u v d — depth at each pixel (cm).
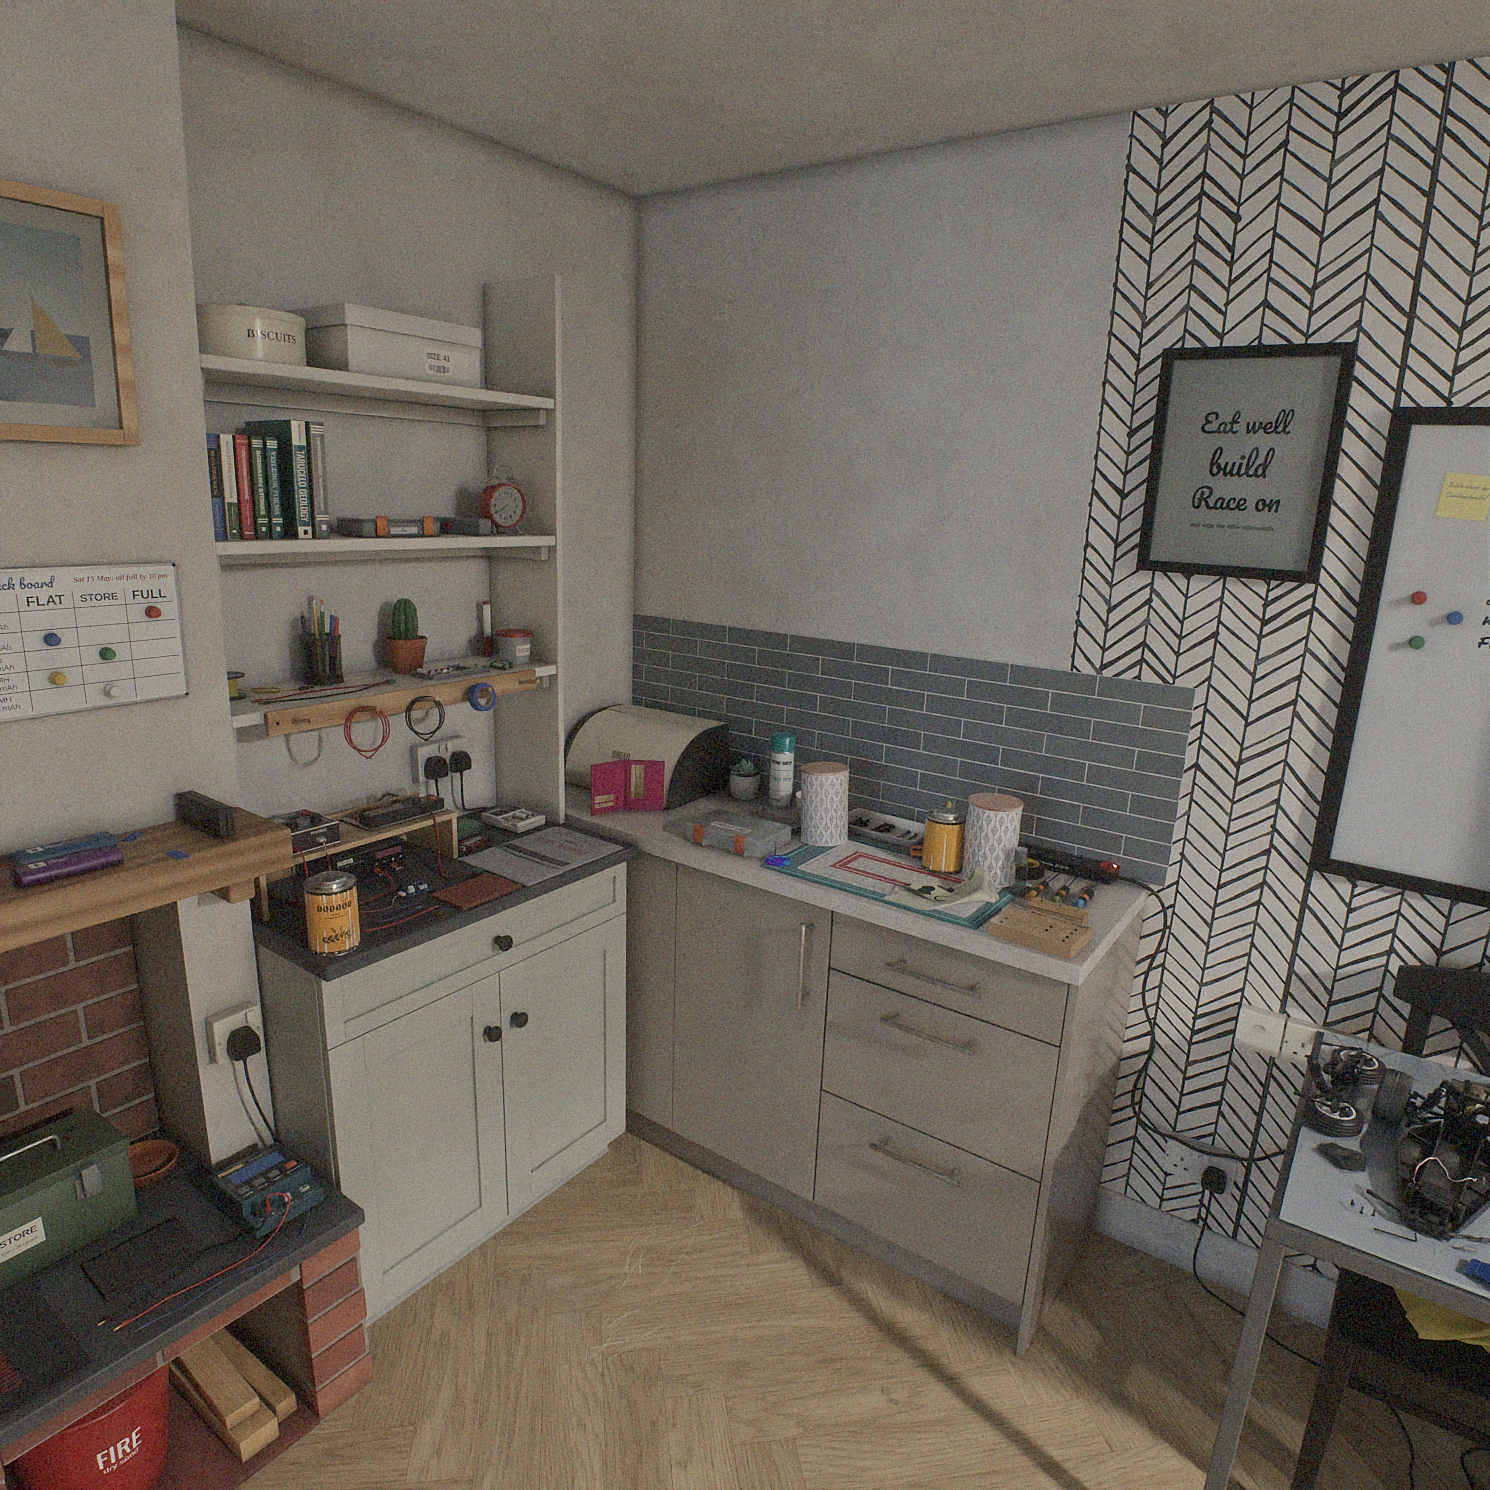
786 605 251.2
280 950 171.8
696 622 269.1
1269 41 152.6
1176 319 186.4
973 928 183.7
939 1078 193.9
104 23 132.6
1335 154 166.5
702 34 160.6
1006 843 200.4
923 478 223.0
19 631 137.6
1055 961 172.5
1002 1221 191.3
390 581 214.7
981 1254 195.6
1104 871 207.7
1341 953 189.8
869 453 229.7
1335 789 183.5
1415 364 165.7
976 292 208.0
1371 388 170.1
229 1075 177.6
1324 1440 152.3
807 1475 168.8
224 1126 178.4
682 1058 236.0
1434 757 173.7
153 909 171.0
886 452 227.1
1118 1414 182.3
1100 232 191.4
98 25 132.0
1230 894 200.2
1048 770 218.1
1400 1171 140.8
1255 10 143.3
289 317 164.3
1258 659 189.2
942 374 215.8
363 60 173.9
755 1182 237.7
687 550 266.7
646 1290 208.5
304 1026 172.9
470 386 197.6
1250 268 177.5
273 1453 166.7
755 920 214.4
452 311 215.2
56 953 168.6
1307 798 188.5
